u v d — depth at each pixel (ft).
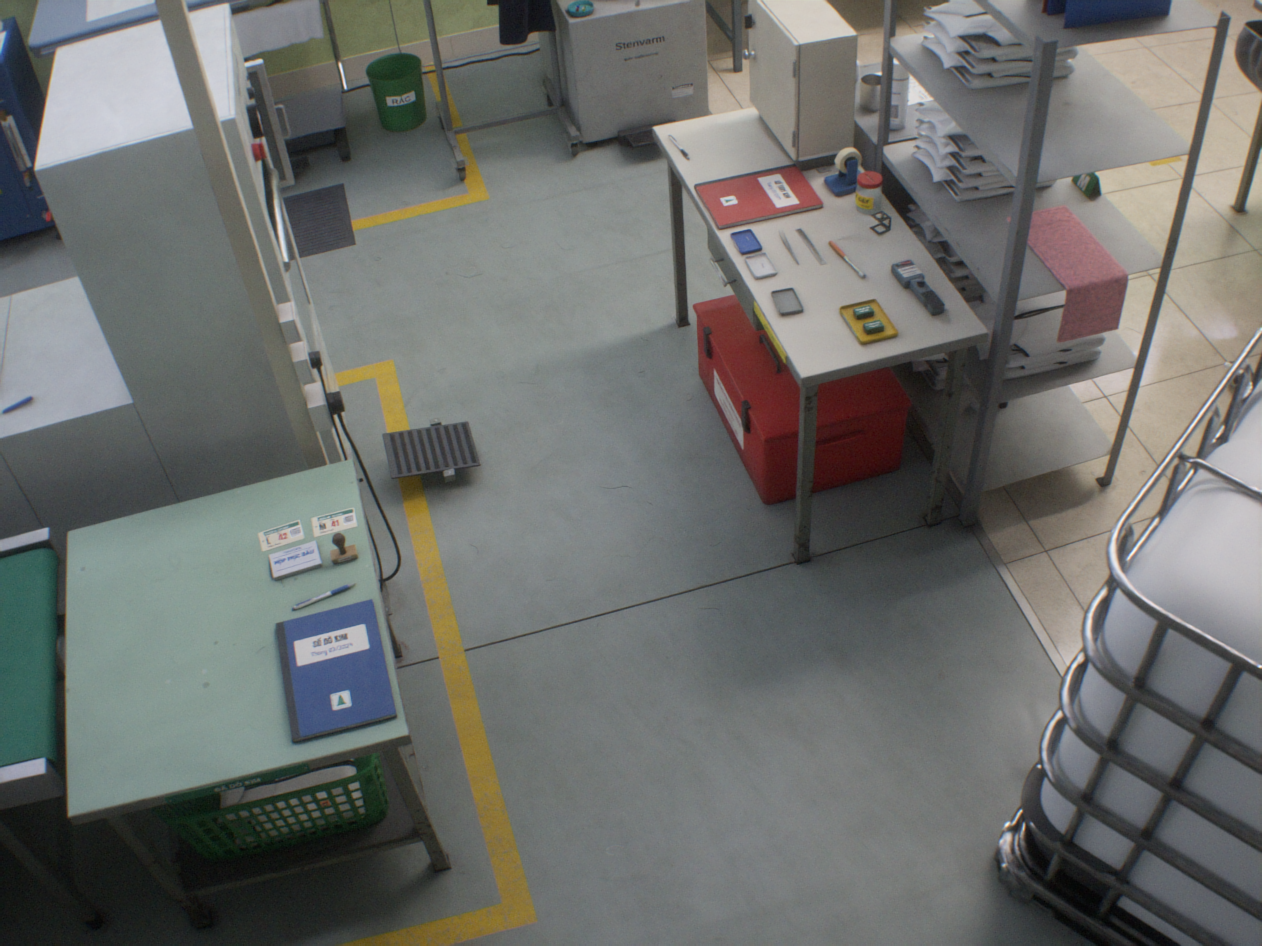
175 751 8.015
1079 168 9.206
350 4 17.739
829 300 10.444
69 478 10.259
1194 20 8.536
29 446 9.898
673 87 16.378
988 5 8.795
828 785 10.101
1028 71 10.054
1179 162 15.955
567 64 16.130
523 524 12.254
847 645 11.049
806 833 9.813
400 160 16.895
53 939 9.376
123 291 9.189
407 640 11.369
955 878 9.433
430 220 15.853
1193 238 14.797
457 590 11.738
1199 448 7.783
